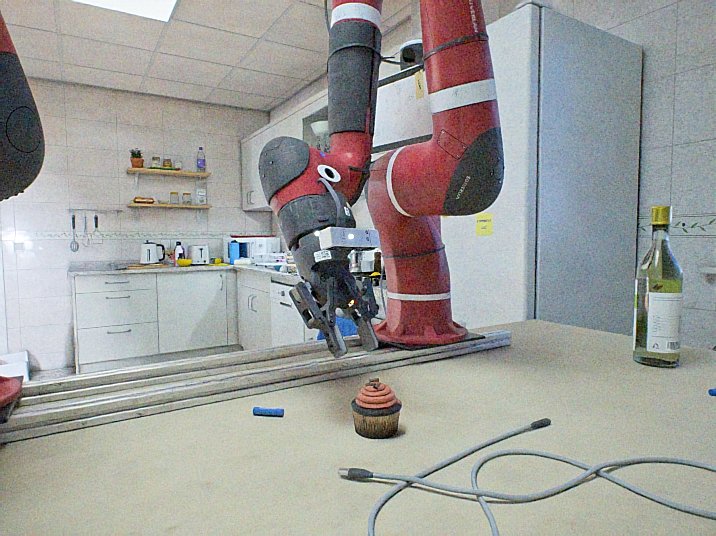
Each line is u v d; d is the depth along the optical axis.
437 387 0.743
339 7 0.773
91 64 3.594
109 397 0.622
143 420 0.617
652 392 0.712
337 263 0.632
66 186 4.037
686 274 1.610
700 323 1.579
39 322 3.983
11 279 3.865
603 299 1.629
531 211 1.400
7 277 3.850
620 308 1.690
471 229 1.586
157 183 4.422
